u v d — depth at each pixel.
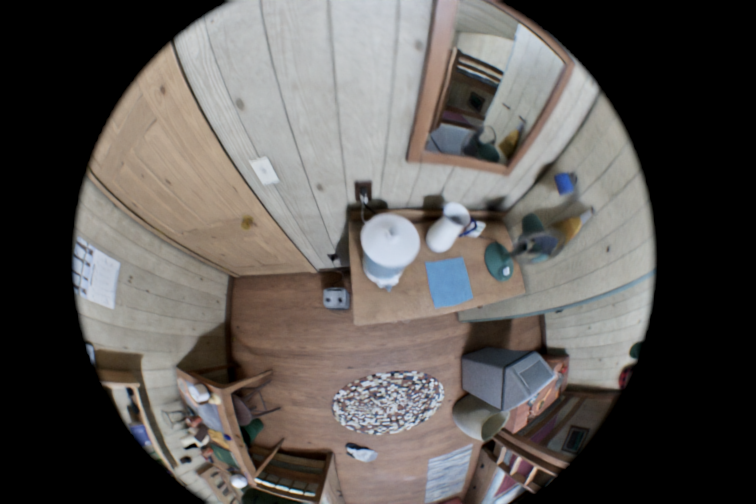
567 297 0.381
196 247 0.868
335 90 0.276
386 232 0.471
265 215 0.688
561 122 0.185
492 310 0.955
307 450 0.908
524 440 0.379
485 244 0.745
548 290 0.504
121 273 0.271
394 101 0.312
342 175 0.559
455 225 0.535
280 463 0.673
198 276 1.038
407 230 0.484
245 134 0.330
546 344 1.143
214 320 1.155
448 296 0.652
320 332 1.395
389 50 0.177
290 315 1.442
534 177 0.494
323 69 0.217
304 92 0.266
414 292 0.664
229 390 0.645
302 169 0.508
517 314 0.715
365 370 1.276
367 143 0.441
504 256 0.652
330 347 1.348
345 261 1.391
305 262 1.297
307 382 1.220
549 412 0.510
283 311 1.453
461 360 1.276
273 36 0.101
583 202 0.265
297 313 1.451
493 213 0.749
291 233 0.898
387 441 0.984
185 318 0.810
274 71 0.192
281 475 0.471
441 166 0.527
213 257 1.062
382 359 1.313
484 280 0.678
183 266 0.869
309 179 0.556
